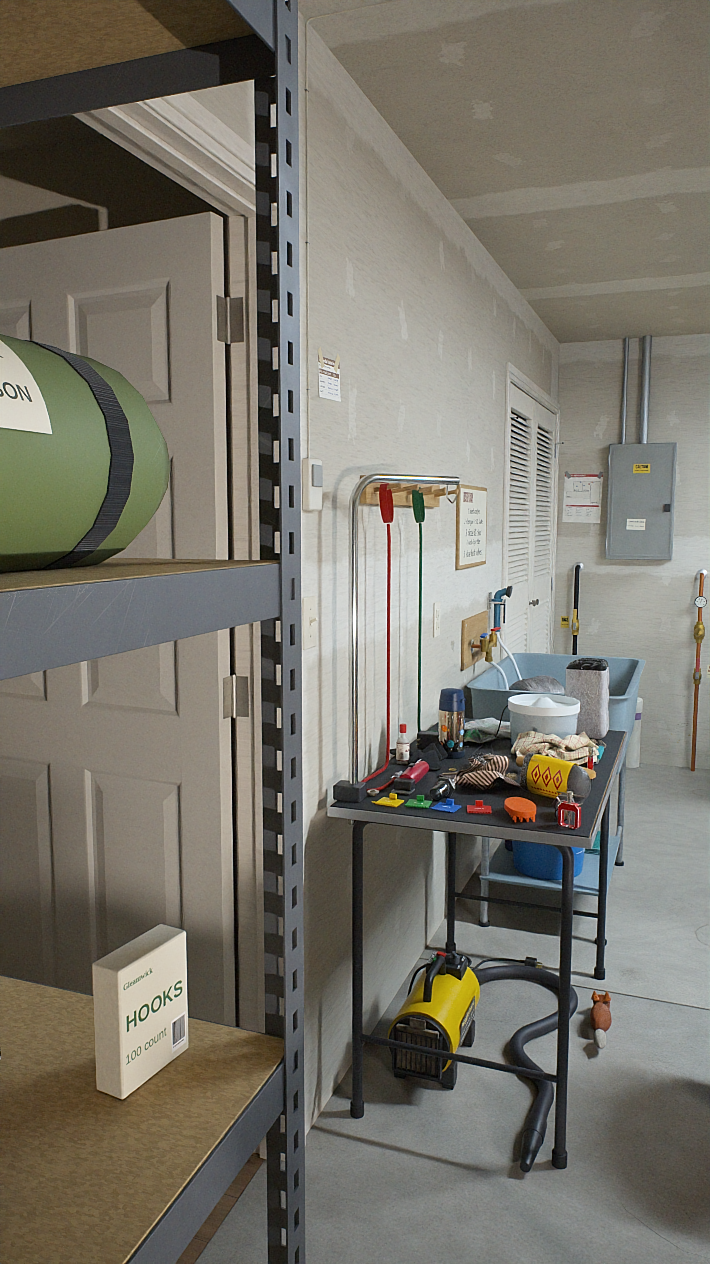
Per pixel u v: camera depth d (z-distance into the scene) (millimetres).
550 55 2001
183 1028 794
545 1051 2452
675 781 4985
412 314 2612
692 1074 2350
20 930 2241
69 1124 702
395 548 2558
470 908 3355
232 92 1589
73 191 2459
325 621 2095
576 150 2515
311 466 1931
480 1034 2533
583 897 3453
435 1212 1882
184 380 1855
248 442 1868
